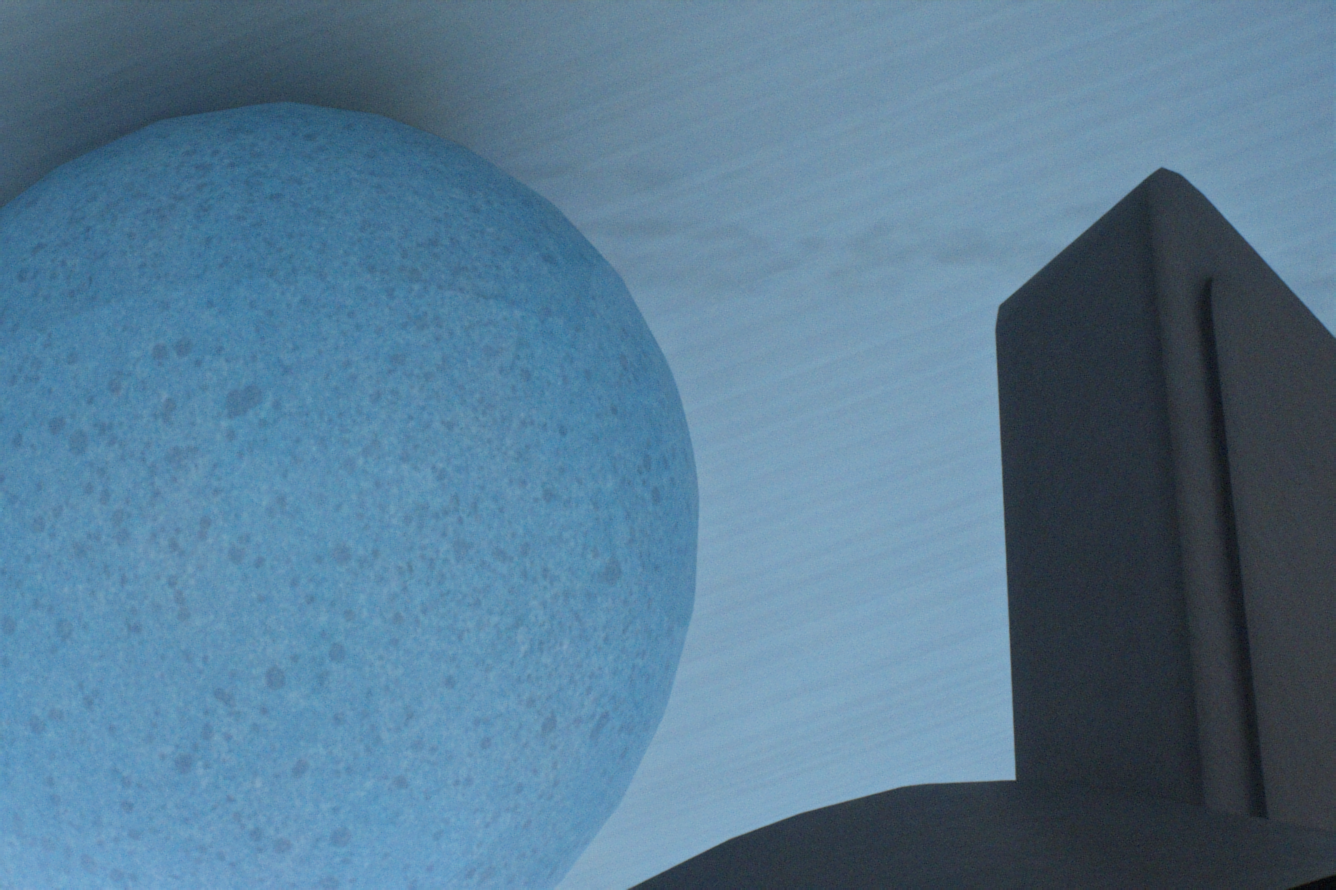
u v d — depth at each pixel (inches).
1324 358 2.74
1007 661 13.32
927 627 13.11
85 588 9.41
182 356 9.48
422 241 9.73
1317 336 2.77
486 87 11.02
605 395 9.79
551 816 9.82
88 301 9.66
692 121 11.23
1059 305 2.67
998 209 11.67
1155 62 11.31
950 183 11.56
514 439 9.55
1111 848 2.00
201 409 9.42
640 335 10.10
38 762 9.52
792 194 11.50
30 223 10.03
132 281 9.64
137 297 9.60
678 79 11.10
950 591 12.99
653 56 11.02
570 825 9.94
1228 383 2.57
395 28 10.81
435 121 11.09
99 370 9.53
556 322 9.79
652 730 10.16
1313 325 2.78
